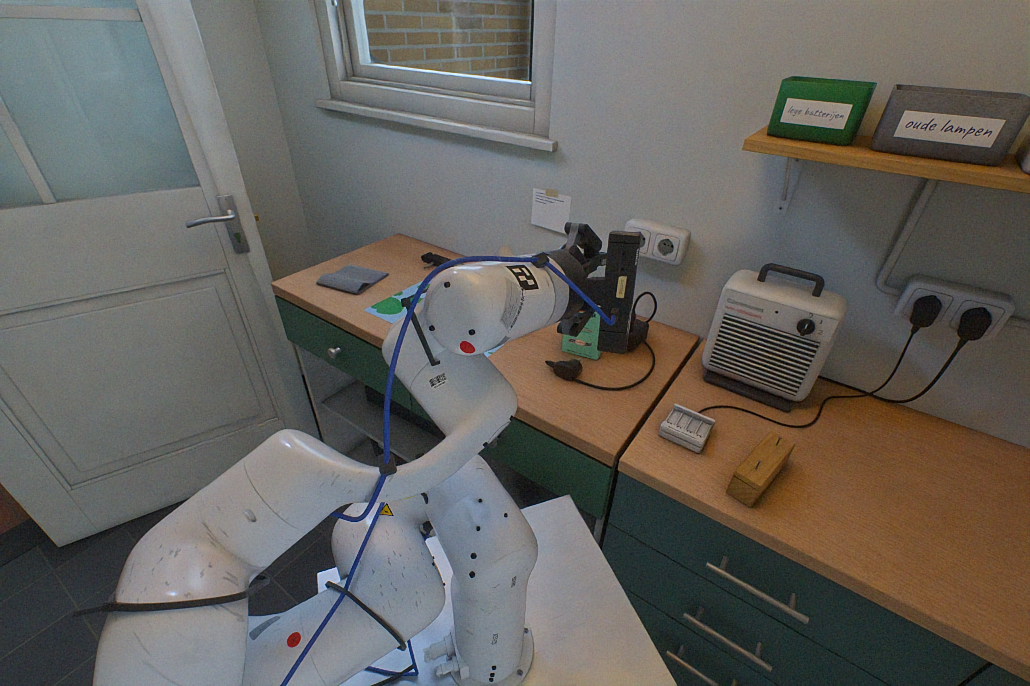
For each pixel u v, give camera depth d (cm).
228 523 36.2
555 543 82.9
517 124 126.4
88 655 137.3
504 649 59.8
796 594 78.1
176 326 149.0
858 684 79.2
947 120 67.9
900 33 76.8
